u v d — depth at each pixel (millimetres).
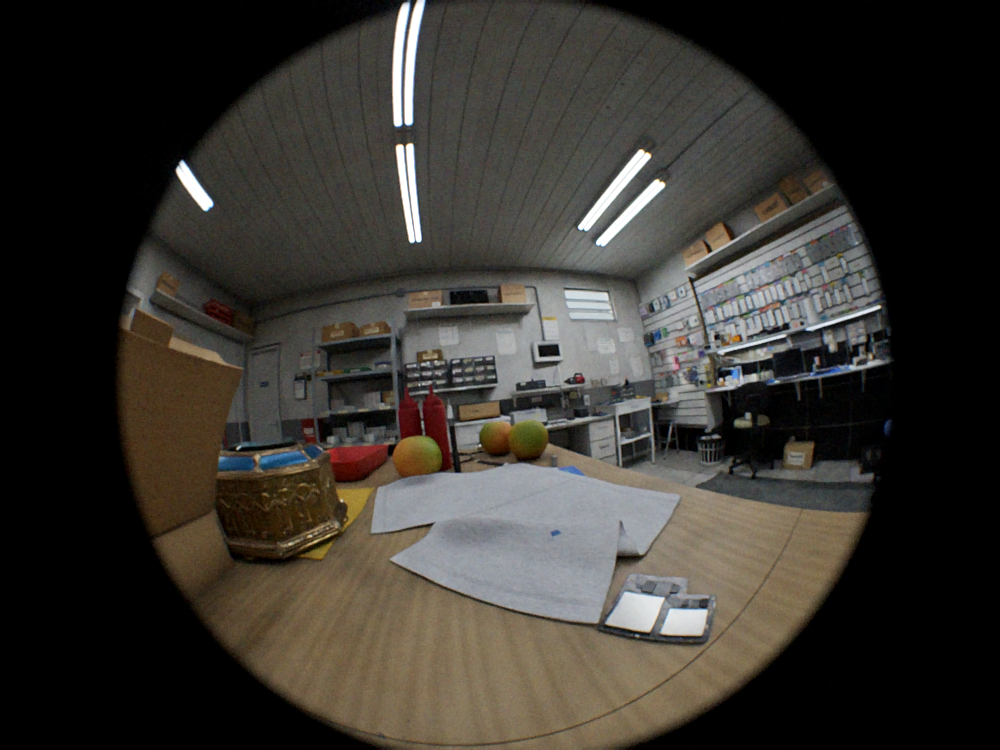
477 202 1672
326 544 180
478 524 219
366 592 121
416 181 1302
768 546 70
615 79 447
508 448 636
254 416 1984
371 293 2474
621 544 156
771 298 1251
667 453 2780
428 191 1443
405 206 1485
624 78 417
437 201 1578
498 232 2135
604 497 271
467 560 180
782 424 1247
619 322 3155
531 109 792
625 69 340
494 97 690
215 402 86
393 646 71
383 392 2401
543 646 77
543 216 1931
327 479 241
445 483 418
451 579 151
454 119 829
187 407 55
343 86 310
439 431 537
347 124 610
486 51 332
